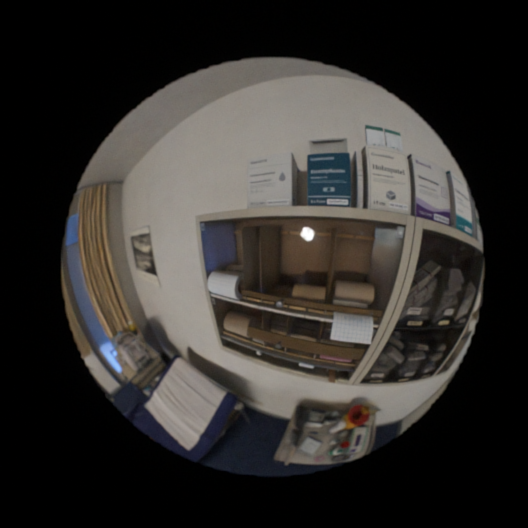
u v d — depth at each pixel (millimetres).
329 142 212
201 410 558
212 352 890
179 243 661
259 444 659
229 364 858
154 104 184
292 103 286
